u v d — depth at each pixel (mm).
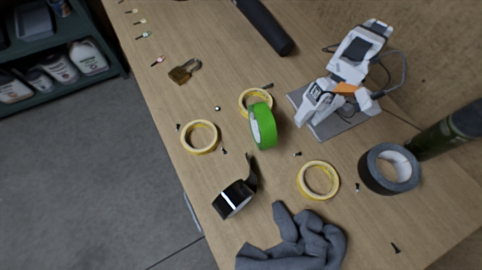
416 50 547
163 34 776
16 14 1383
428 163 574
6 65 1482
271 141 515
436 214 521
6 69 1486
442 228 508
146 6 840
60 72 1551
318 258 434
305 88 662
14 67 1520
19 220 1364
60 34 1369
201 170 567
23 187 1450
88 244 1306
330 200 535
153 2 850
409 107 626
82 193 1432
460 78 494
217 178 558
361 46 342
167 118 632
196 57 730
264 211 524
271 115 503
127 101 1734
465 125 433
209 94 667
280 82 686
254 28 788
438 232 504
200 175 562
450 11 461
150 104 652
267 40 694
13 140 1593
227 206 449
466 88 492
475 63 461
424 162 575
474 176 557
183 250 1292
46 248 1299
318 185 550
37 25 1396
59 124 1648
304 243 456
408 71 585
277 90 673
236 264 457
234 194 454
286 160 578
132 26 793
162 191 1438
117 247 1299
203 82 686
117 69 1708
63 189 1443
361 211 524
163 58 728
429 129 512
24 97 1570
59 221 1361
